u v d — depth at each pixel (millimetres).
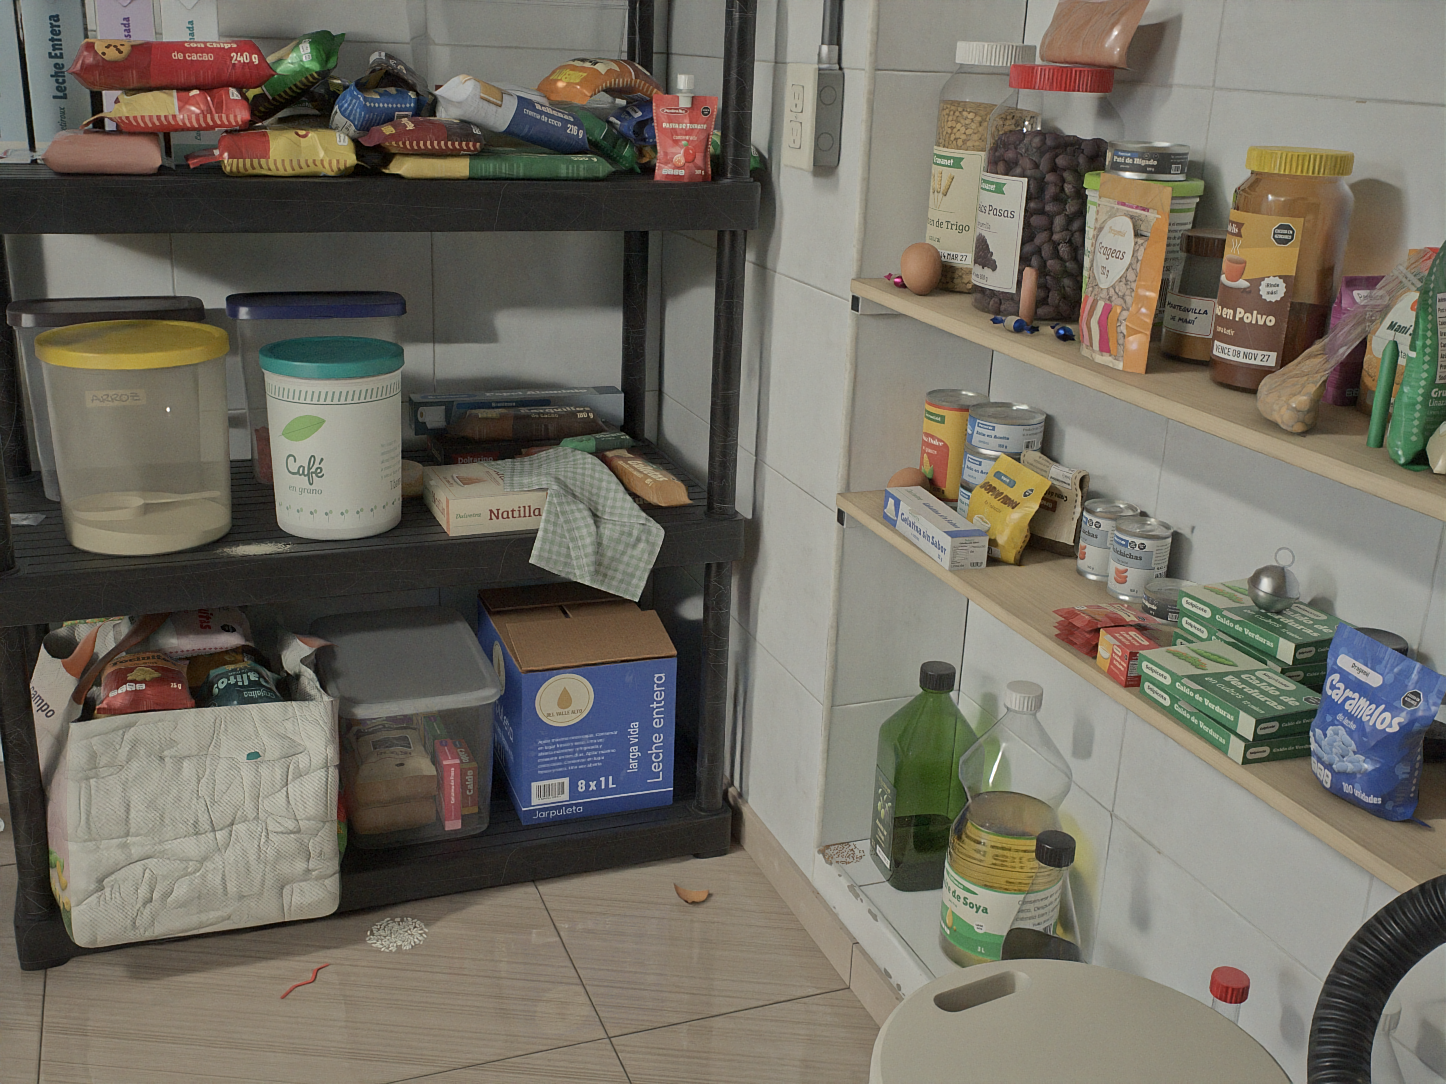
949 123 1579
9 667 1683
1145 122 1480
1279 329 1178
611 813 2085
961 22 1632
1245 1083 1030
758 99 1893
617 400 2220
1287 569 1278
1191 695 1187
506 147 1833
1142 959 1598
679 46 2143
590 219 1757
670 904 1992
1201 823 1487
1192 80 1410
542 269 2221
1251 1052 1062
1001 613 1435
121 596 1696
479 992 1793
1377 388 1041
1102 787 1641
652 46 2116
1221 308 1213
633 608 2201
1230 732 1144
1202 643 1263
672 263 2246
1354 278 1155
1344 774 1065
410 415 2152
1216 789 1461
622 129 1861
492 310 2213
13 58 1634
